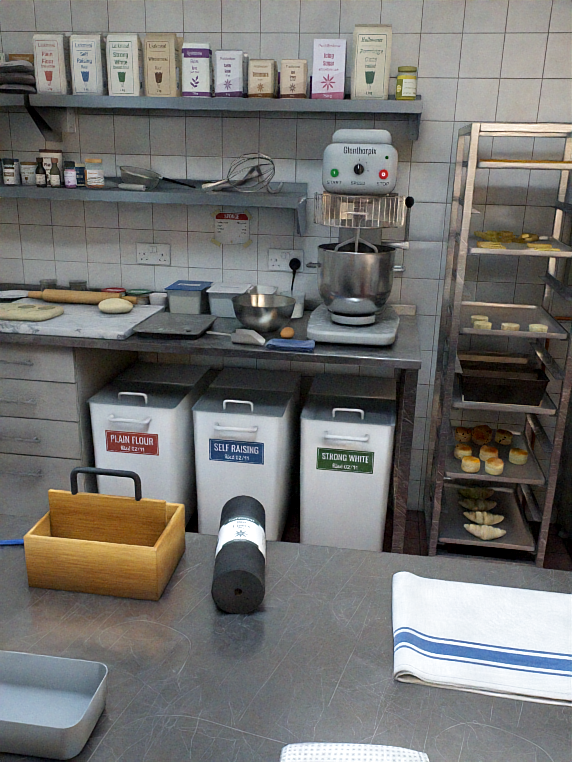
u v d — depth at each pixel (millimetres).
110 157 2897
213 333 2401
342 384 2791
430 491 3135
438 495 2481
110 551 999
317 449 2466
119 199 2660
